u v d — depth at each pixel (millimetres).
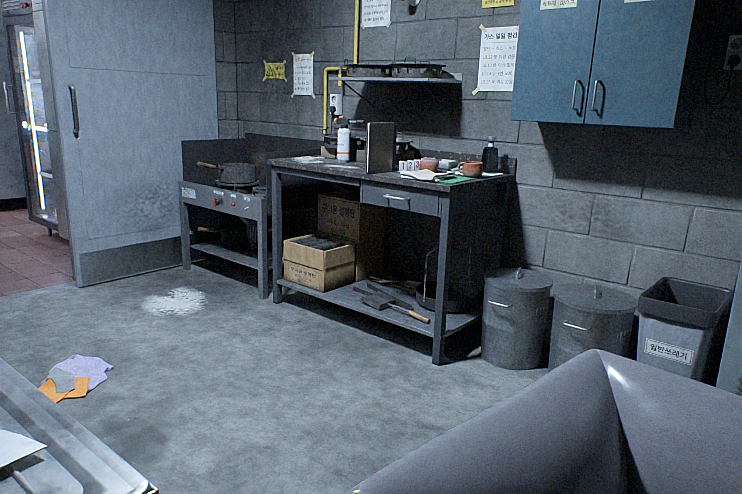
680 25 2062
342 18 3415
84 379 2343
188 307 3272
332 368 2598
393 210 3414
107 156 3491
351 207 3256
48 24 3145
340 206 3308
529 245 2881
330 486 1821
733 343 1967
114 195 3569
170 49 3671
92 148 3416
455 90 3003
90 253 3525
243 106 4155
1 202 5974
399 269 3464
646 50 2144
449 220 2485
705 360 2142
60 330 2918
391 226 3445
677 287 2414
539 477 841
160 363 2597
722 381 2009
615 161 2546
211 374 2510
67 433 693
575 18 2287
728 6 2194
